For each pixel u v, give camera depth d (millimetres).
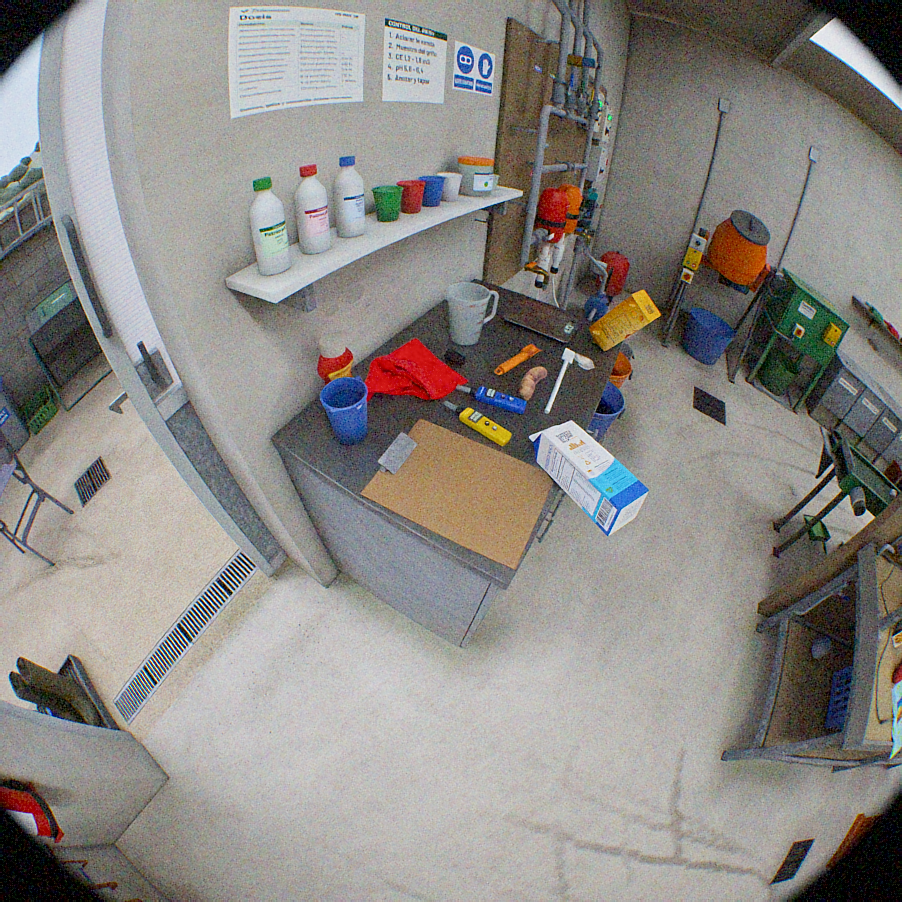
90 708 712
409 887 573
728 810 623
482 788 898
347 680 1157
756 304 2529
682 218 2494
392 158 679
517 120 962
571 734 1031
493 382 944
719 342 2390
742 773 741
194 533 1479
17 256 1172
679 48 1277
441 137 761
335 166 571
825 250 1691
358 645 1253
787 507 1695
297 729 999
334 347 725
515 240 1456
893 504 583
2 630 744
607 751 966
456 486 734
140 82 174
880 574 572
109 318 485
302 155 495
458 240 1109
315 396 878
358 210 572
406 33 440
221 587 1334
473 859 679
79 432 1814
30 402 1819
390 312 992
